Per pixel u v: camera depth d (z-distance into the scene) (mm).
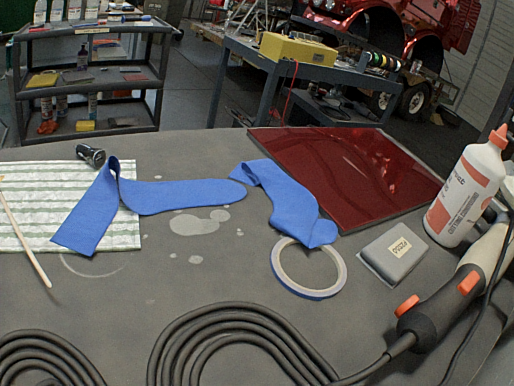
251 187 459
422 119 4847
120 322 248
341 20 2709
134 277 291
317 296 318
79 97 2508
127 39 4686
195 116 2620
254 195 445
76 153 409
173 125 2407
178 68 3671
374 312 319
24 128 1506
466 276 300
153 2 4233
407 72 3578
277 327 276
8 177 340
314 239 385
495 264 314
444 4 2977
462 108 6851
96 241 305
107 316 248
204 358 235
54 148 423
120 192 345
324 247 383
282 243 372
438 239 447
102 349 221
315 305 315
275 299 311
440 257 426
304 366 250
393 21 3150
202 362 231
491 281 299
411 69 3723
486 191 370
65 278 264
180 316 264
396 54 3447
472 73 6261
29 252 247
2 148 1681
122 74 1867
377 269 367
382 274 362
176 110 2642
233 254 349
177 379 212
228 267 332
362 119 1888
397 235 420
